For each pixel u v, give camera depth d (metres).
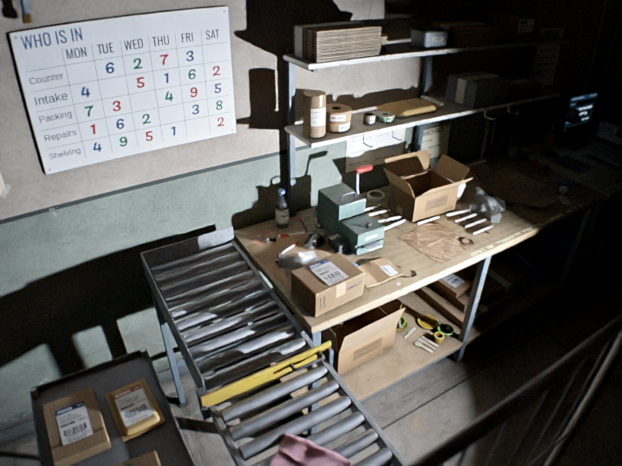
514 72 2.993
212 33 1.863
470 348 2.901
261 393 1.600
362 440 1.461
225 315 1.937
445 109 2.472
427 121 2.335
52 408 1.469
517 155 3.185
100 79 1.720
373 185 2.799
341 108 2.152
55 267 1.993
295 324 1.885
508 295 2.977
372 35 1.974
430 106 2.417
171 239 2.247
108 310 2.244
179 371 2.677
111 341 2.339
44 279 1.989
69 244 1.980
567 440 0.962
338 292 1.872
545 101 3.339
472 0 2.508
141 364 1.702
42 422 1.464
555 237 3.328
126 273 2.202
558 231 3.288
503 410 0.576
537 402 2.535
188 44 1.835
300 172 2.466
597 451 2.246
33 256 1.914
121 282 2.210
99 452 1.382
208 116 2.033
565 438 0.964
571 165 3.139
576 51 3.261
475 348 2.900
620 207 3.482
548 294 3.084
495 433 2.376
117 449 1.399
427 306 2.974
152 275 2.133
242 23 1.920
